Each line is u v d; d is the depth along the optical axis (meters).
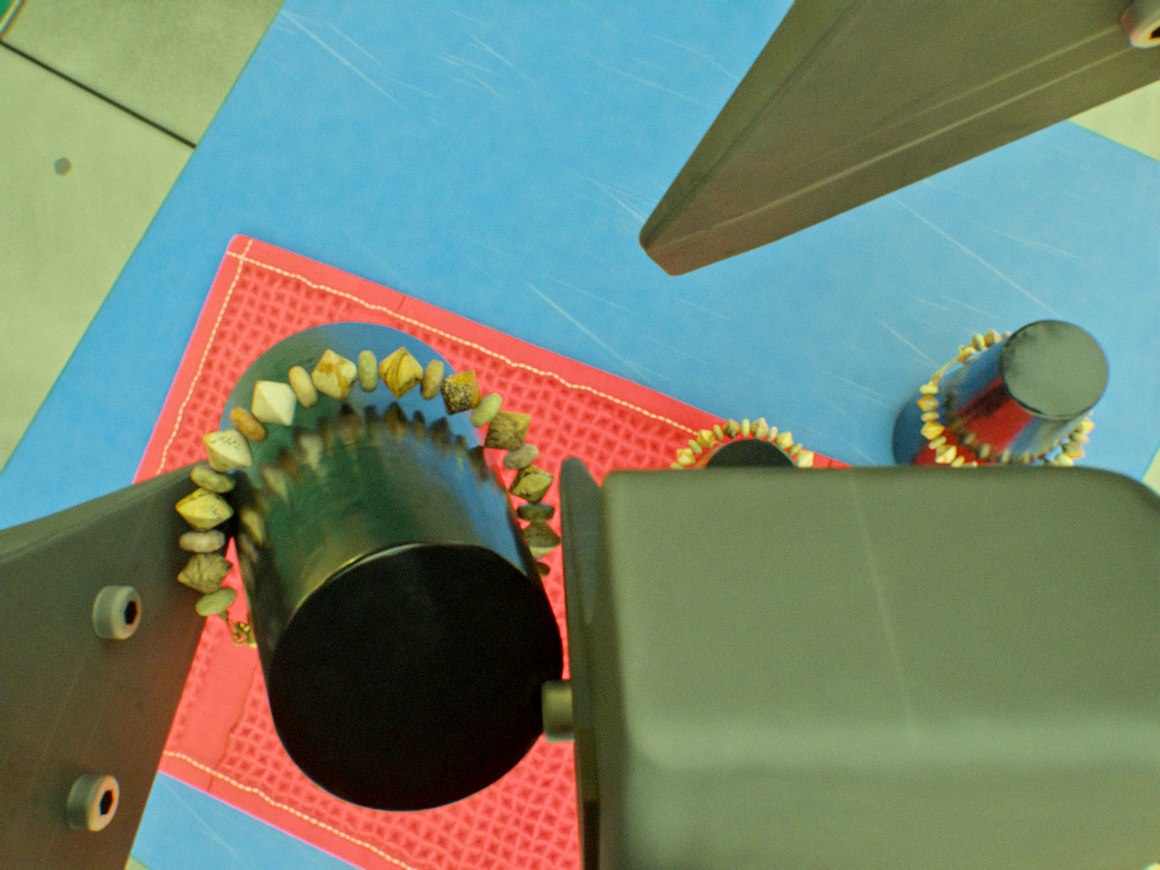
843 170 0.111
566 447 0.368
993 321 0.358
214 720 0.371
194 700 0.373
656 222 0.116
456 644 0.091
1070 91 0.106
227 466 0.125
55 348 1.495
